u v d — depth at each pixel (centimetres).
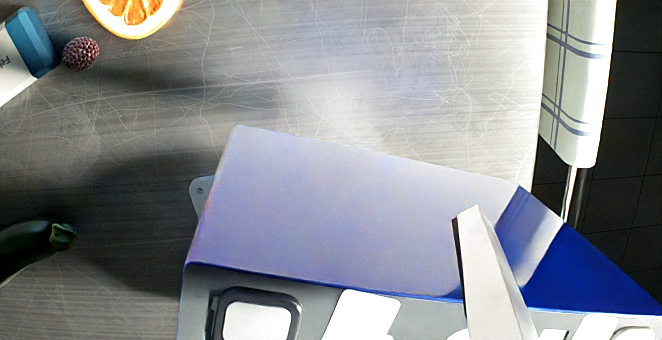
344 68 30.1
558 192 139.6
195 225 35.4
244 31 28.9
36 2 27.3
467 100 31.2
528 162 33.4
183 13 28.3
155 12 27.6
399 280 11.7
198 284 10.3
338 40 29.3
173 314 39.8
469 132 32.3
